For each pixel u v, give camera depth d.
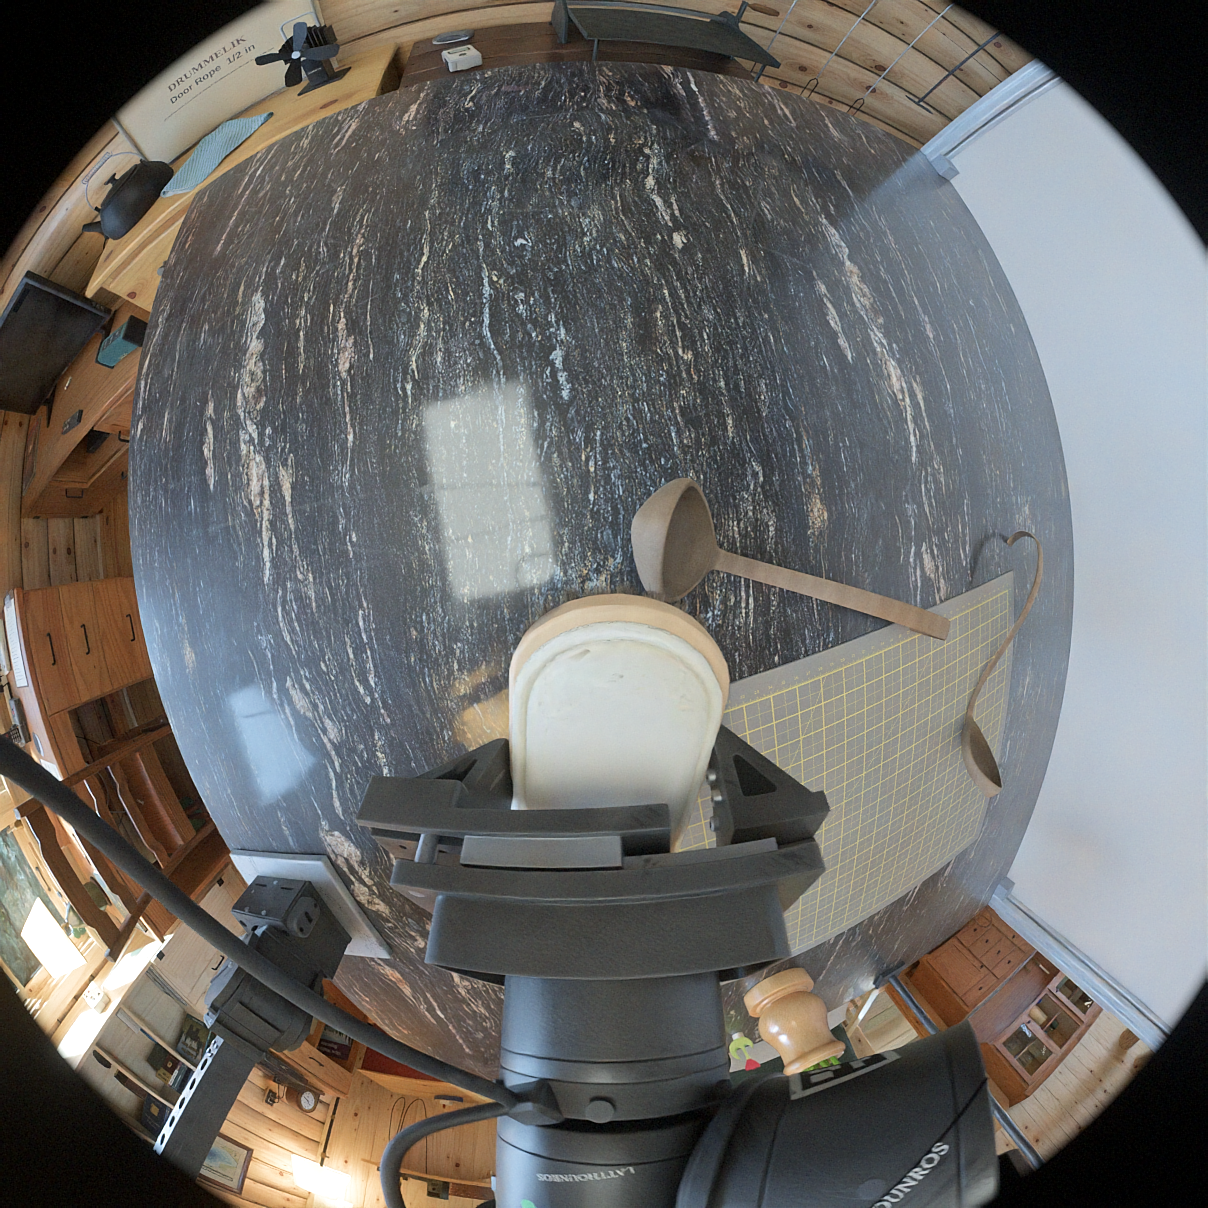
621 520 0.281
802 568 0.302
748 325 0.268
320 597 0.261
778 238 0.256
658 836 0.089
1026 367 0.310
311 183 0.180
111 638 0.690
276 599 0.256
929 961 1.826
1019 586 0.348
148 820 0.652
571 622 0.125
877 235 0.261
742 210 0.247
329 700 0.273
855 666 0.319
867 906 0.388
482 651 0.282
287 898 0.245
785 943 0.062
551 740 0.115
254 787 0.273
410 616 0.273
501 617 0.281
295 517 0.249
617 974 0.061
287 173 0.166
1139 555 0.226
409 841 0.096
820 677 0.315
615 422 0.270
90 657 0.573
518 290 0.244
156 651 0.239
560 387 0.261
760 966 0.076
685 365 0.269
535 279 0.244
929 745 0.351
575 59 0.218
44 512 0.443
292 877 0.277
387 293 0.230
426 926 0.314
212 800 0.268
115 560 0.909
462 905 0.075
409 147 0.191
